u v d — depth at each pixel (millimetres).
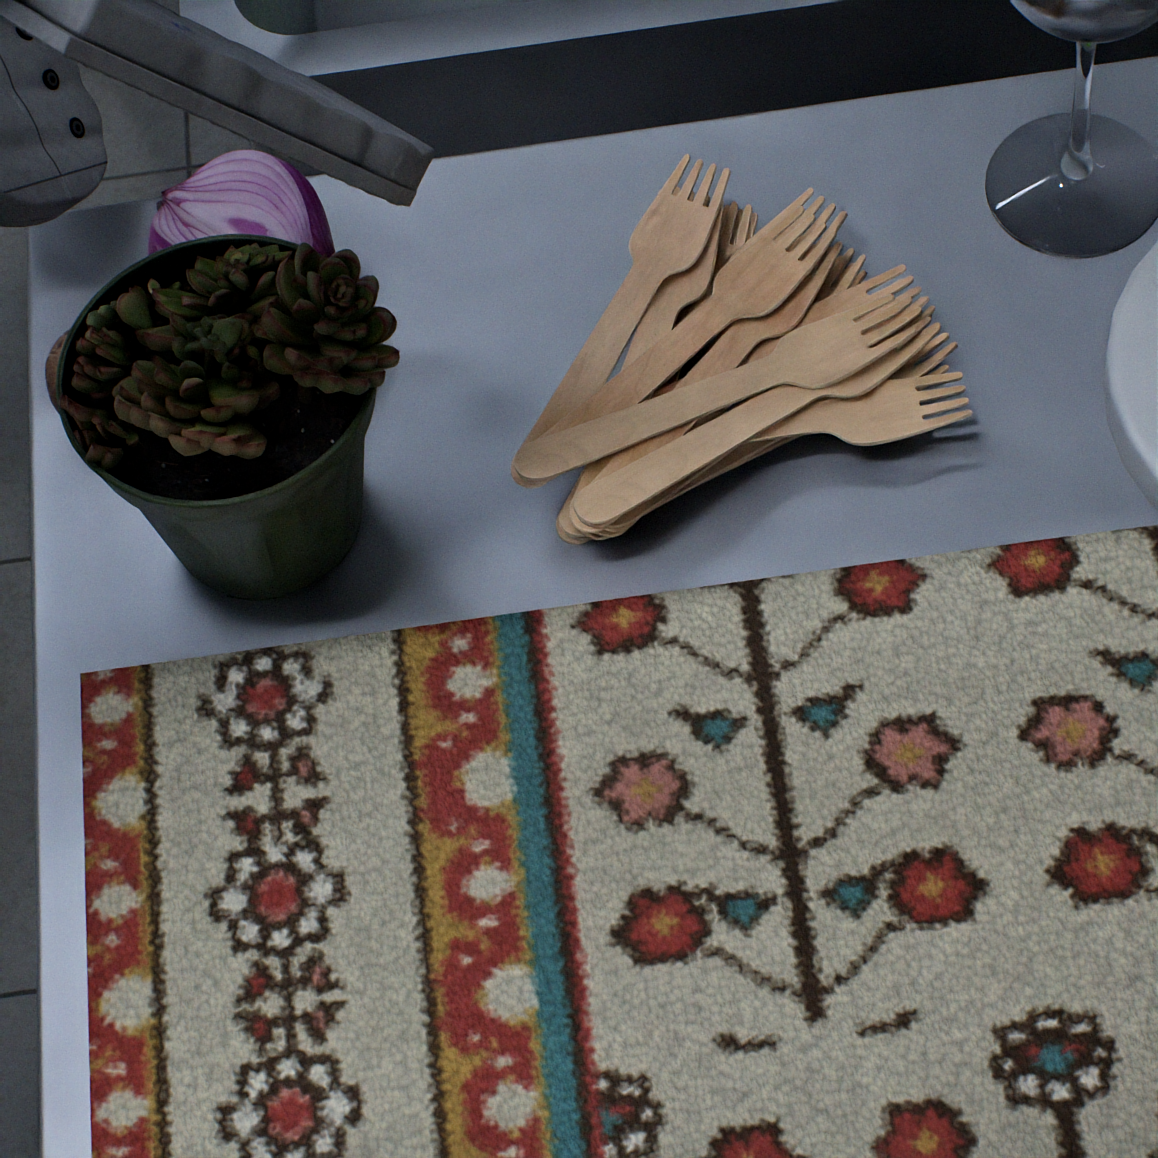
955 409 1159
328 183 1240
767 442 1144
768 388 1140
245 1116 1027
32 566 1157
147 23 874
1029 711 1081
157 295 1094
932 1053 1018
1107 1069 1010
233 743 1101
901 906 1047
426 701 1103
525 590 1133
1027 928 1039
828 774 1075
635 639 1109
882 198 1213
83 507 1168
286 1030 1041
